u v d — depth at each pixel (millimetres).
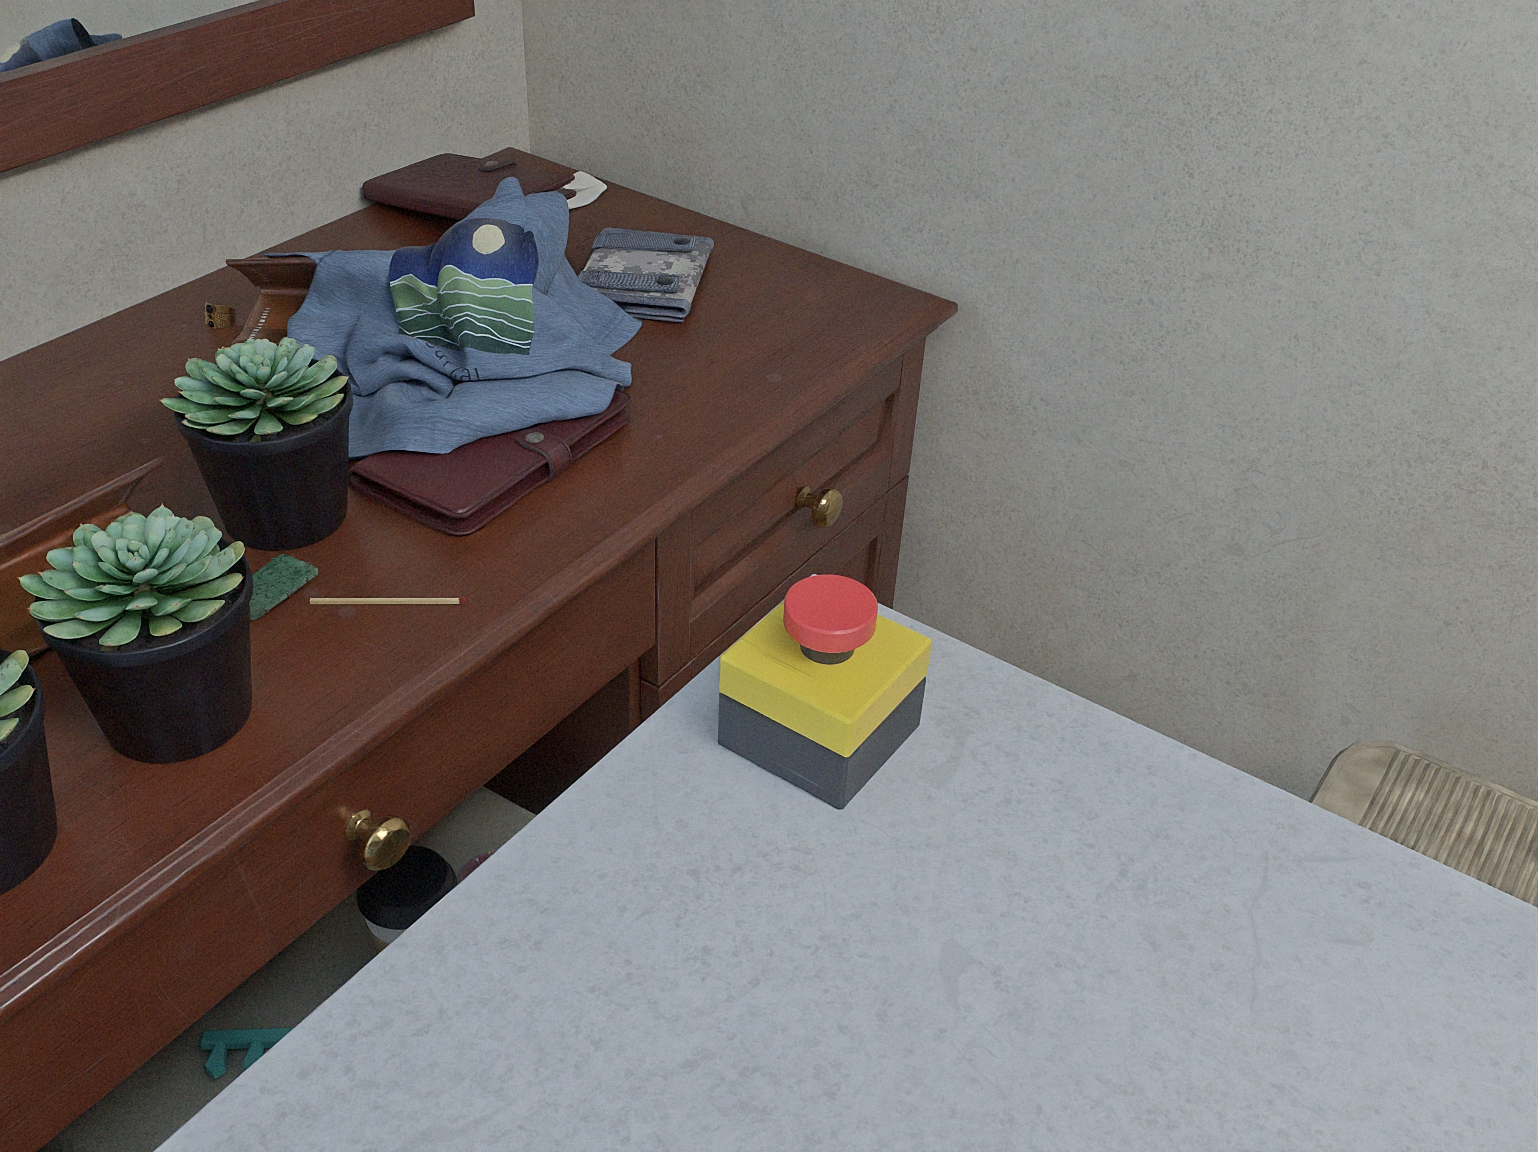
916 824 630
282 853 810
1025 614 1412
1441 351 1056
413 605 888
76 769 771
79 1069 743
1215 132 1074
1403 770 1093
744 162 1343
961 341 1299
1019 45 1130
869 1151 510
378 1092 519
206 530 769
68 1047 730
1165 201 1123
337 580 904
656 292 1184
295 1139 504
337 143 1289
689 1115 518
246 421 878
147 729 755
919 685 655
